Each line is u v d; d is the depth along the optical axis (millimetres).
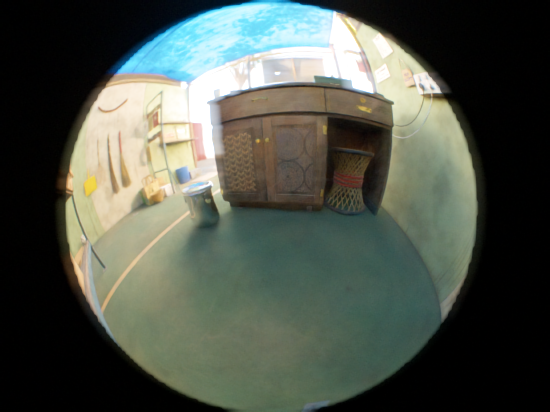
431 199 304
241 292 411
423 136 269
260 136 687
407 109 308
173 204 1225
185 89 1600
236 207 1042
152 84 759
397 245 485
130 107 624
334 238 638
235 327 284
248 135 698
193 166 2591
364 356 110
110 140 531
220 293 401
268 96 554
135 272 387
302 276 462
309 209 919
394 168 667
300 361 169
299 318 309
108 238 574
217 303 361
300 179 769
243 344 230
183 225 833
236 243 662
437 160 209
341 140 985
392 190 722
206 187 711
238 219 876
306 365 151
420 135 293
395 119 488
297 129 628
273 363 170
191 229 786
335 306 323
